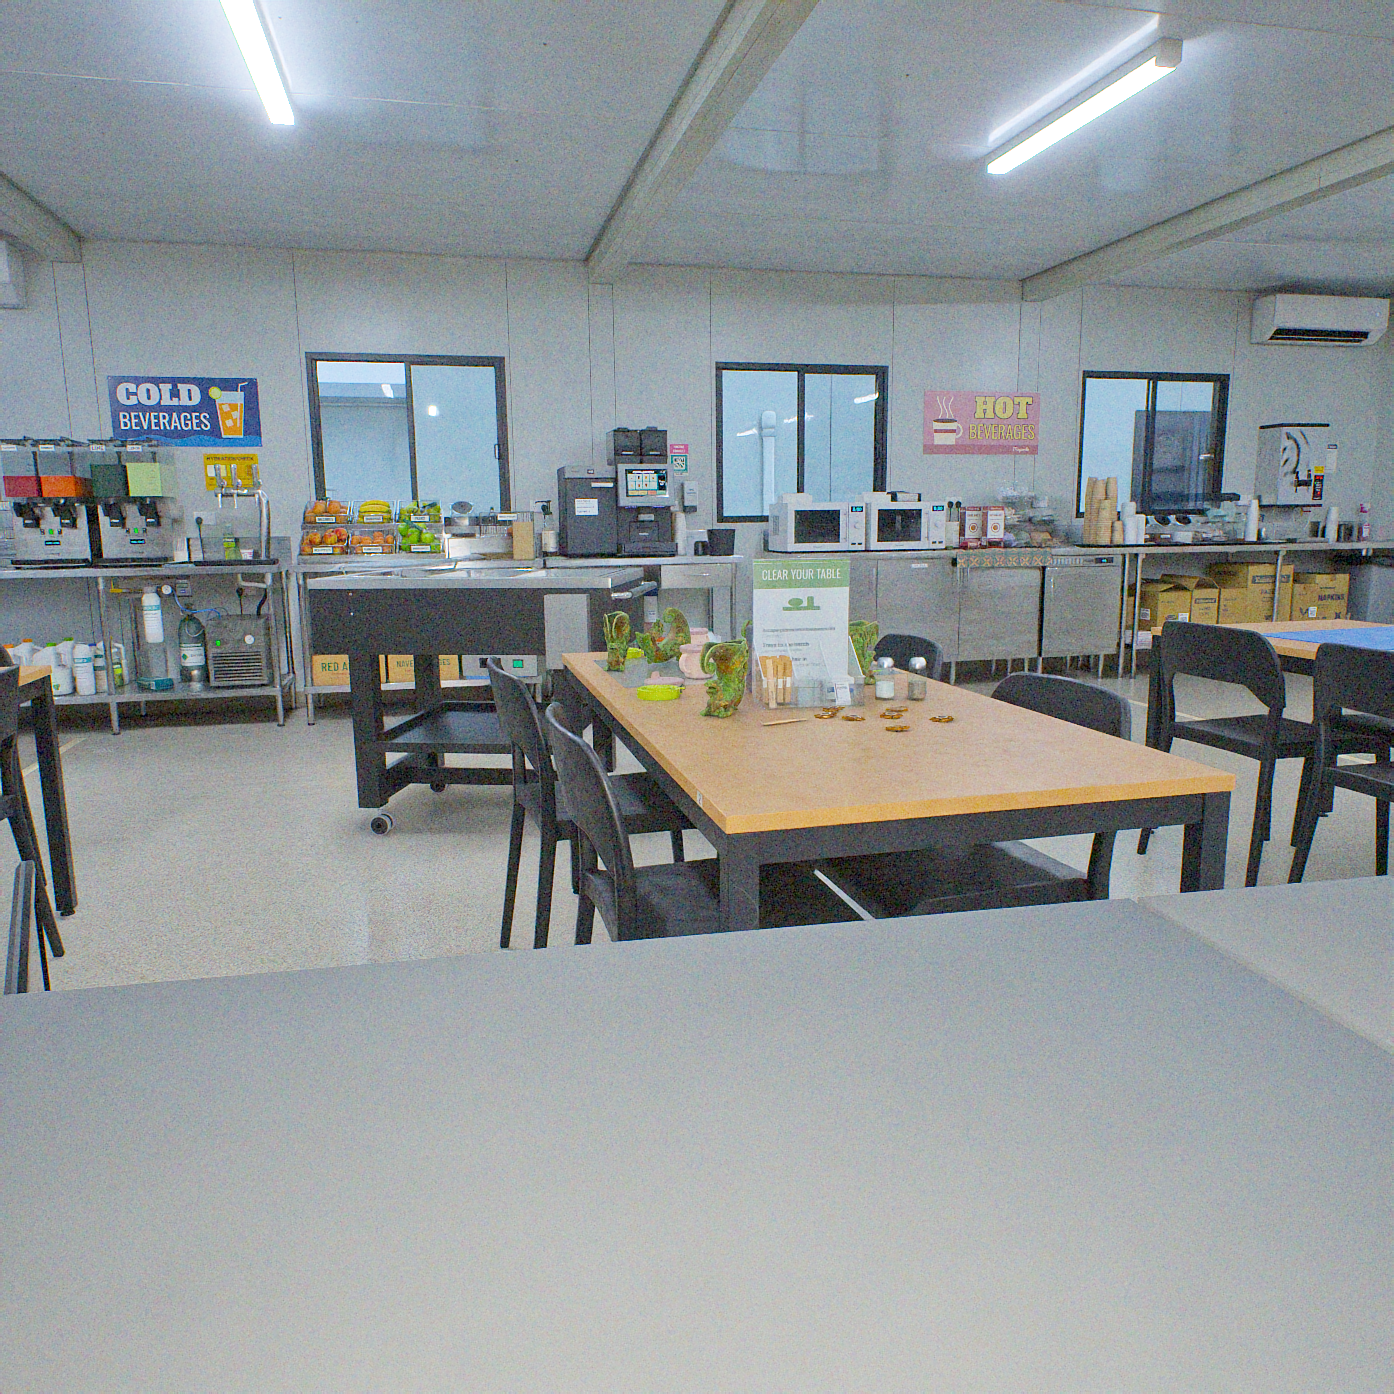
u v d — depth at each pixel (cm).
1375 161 447.5
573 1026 60.2
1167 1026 59.3
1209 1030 58.8
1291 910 76.2
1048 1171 46.4
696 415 680.1
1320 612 765.9
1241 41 357.3
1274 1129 49.3
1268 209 508.5
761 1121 50.5
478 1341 37.2
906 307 701.3
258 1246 42.2
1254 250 642.6
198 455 615.2
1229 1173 46.1
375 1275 40.5
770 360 685.6
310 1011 62.5
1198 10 334.8
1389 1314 37.9
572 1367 36.0
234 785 458.7
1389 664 250.4
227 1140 49.5
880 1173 46.4
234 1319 38.4
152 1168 47.4
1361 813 396.2
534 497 664.4
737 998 63.4
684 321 668.5
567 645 356.0
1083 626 705.1
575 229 578.7
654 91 393.2
